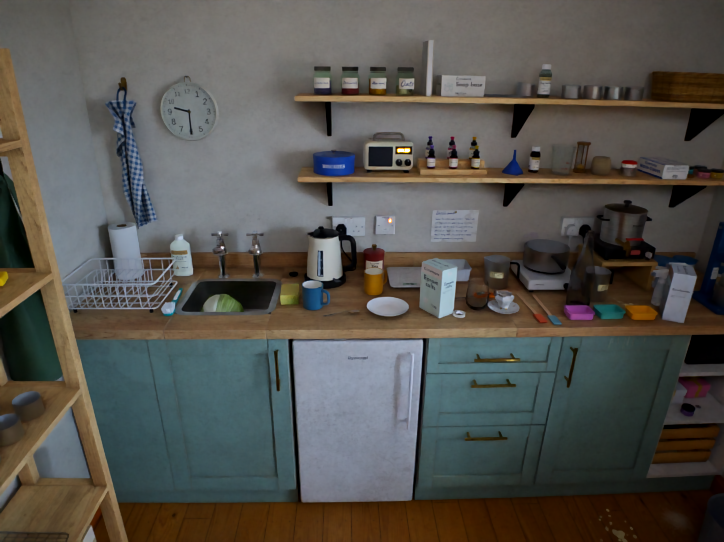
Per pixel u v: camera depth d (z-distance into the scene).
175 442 1.929
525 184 2.170
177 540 1.945
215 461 1.981
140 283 1.916
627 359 1.853
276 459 1.976
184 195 2.143
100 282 2.114
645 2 1.900
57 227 1.789
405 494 2.076
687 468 2.134
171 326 1.741
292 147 2.079
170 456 1.955
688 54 1.978
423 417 1.916
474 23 1.916
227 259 2.242
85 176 1.987
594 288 1.941
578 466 2.052
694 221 2.259
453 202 2.192
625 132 2.094
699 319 1.822
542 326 1.766
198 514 2.064
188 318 1.798
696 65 1.995
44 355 1.533
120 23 1.876
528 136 2.090
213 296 1.918
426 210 2.202
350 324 1.769
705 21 1.931
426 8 1.891
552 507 2.113
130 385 1.821
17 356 1.464
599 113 2.061
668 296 1.782
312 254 2.034
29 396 1.302
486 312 1.865
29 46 1.609
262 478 2.012
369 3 1.879
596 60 1.979
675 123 2.084
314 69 1.838
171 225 2.193
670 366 1.862
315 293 1.838
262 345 1.772
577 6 1.901
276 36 1.913
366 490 2.060
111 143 2.049
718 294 1.893
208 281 2.114
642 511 2.087
